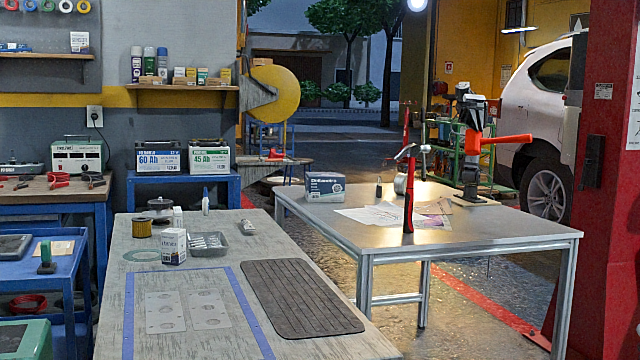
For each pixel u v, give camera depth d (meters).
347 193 2.902
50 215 2.566
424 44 18.324
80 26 3.101
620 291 2.926
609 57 2.856
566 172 4.339
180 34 3.273
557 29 12.424
